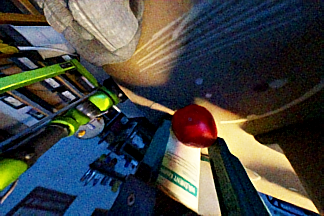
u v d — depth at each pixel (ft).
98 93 1.232
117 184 5.277
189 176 0.339
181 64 0.313
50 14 0.191
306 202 0.560
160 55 0.325
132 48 0.304
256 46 0.203
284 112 0.268
